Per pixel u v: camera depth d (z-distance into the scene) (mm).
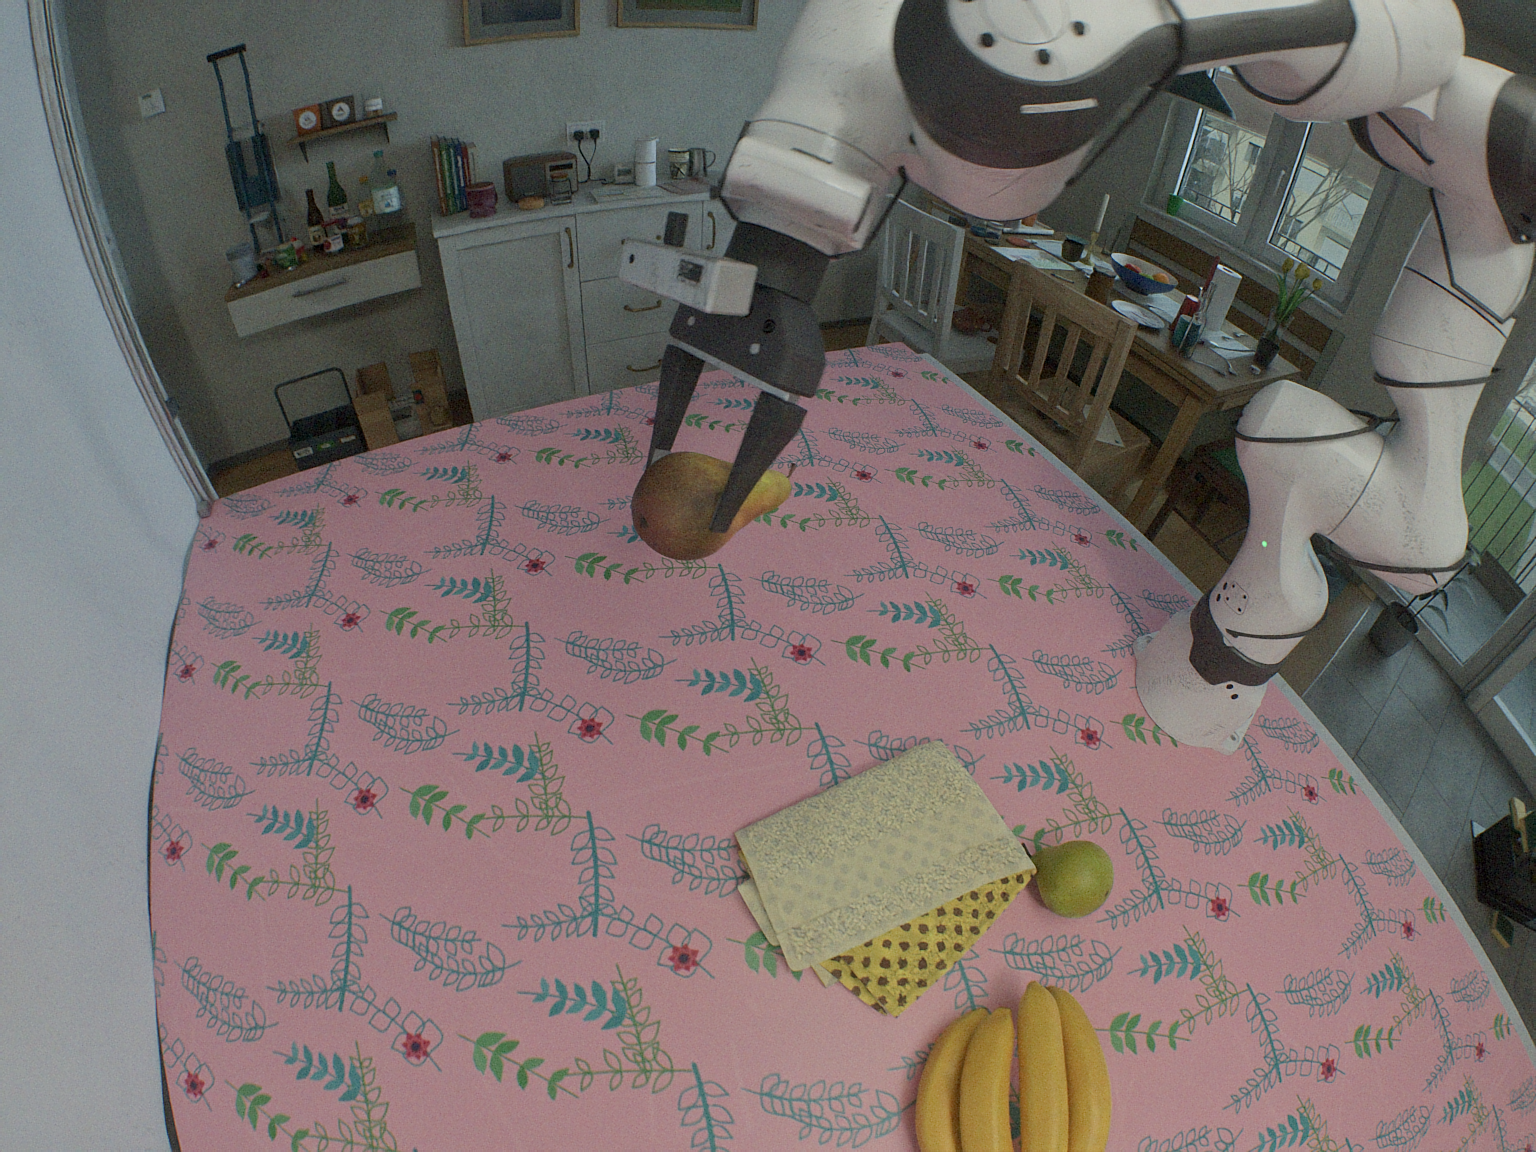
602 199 1885
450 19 1493
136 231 1369
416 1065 352
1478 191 191
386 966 404
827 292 3005
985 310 2781
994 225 2131
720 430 947
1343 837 501
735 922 469
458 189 1766
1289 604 460
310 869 448
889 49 257
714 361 366
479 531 763
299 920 414
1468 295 244
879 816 510
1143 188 2533
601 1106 354
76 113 952
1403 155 242
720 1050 394
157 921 371
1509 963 827
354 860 463
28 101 271
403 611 665
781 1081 378
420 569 711
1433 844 1213
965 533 821
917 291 1996
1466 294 245
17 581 321
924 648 682
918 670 661
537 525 778
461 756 551
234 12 1099
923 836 498
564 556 743
